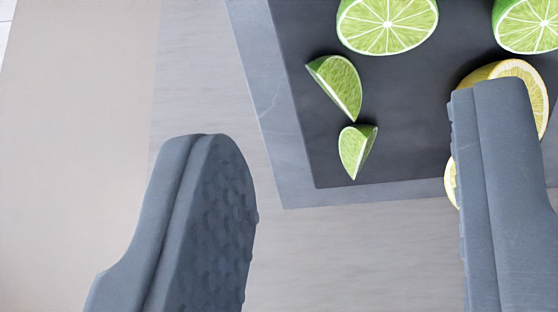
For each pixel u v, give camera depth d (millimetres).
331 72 367
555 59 389
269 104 434
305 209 633
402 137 461
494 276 74
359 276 595
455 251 596
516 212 78
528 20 312
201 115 698
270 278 602
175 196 101
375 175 509
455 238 603
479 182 84
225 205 110
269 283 600
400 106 427
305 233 621
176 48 747
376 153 479
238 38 375
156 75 731
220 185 108
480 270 75
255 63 395
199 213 100
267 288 598
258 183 652
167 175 105
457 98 96
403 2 299
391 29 315
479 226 79
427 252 599
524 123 89
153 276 91
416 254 599
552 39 325
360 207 628
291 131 464
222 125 689
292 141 476
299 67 387
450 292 579
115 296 89
